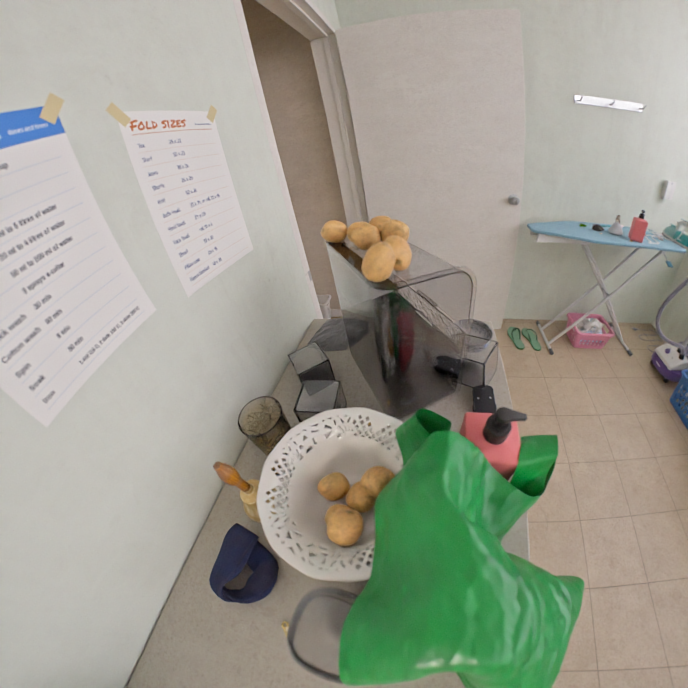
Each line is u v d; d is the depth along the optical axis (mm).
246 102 444
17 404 146
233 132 427
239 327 506
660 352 1069
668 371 987
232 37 352
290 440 387
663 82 556
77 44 131
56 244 182
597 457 924
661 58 493
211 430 426
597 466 892
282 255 652
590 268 1423
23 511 130
